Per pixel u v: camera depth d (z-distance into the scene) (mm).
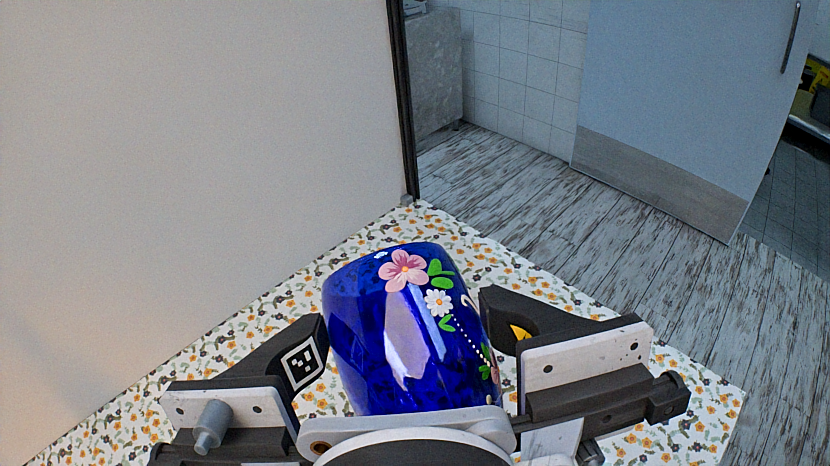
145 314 511
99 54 327
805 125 2216
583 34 1775
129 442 457
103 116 363
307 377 159
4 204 301
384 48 617
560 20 1822
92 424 472
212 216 536
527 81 2203
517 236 1863
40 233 350
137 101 387
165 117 423
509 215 1978
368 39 587
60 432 443
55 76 298
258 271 644
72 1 274
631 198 2011
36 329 378
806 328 1241
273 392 107
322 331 174
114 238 434
